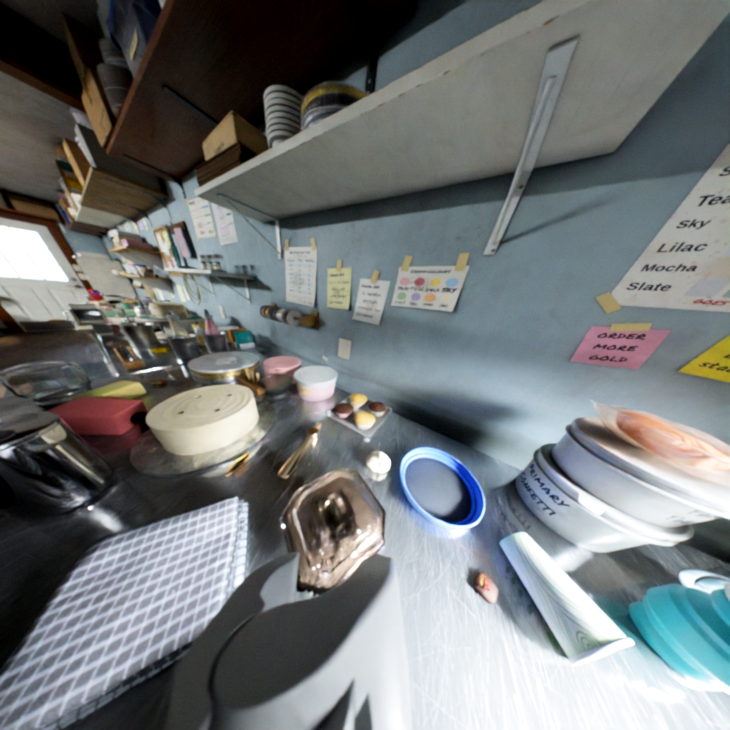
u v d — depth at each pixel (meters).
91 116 0.788
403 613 0.231
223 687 0.059
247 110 0.576
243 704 0.055
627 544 0.280
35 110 1.065
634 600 0.264
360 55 0.413
